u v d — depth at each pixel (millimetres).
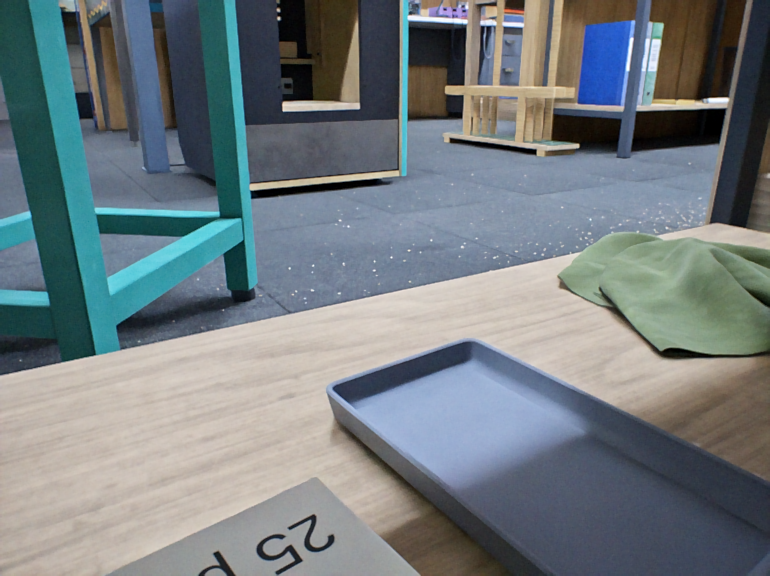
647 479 233
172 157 2623
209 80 804
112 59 3918
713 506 218
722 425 277
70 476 241
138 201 1678
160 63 4079
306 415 285
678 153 2775
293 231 1346
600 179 2047
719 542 201
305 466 248
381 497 229
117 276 612
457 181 2003
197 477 241
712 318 374
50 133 470
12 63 455
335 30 2126
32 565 197
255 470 245
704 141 3321
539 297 440
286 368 332
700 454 228
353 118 1786
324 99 2304
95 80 3903
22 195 1768
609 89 2666
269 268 1083
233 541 141
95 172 2204
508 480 232
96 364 336
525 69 2945
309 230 1355
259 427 276
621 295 402
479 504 219
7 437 267
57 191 487
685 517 212
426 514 220
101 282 544
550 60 2753
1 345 769
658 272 433
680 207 1601
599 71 2694
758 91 609
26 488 234
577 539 202
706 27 3495
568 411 276
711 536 203
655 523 210
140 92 2073
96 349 542
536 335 374
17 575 193
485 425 269
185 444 263
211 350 354
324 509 152
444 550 203
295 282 1008
